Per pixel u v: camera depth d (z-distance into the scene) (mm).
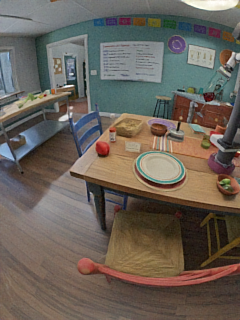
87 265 182
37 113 3950
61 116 3732
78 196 1400
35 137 2055
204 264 706
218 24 1470
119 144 849
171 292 618
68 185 1529
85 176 618
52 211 1217
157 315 489
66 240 982
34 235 977
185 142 884
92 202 1341
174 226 674
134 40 2318
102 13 1934
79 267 181
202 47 1912
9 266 686
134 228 677
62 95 2071
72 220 1154
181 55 2186
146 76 2703
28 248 863
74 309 527
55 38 2705
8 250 800
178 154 760
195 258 808
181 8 1387
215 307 429
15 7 1017
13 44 2274
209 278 178
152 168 639
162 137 937
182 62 2264
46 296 571
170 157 693
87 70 3036
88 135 1108
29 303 491
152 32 2097
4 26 1467
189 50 2059
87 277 741
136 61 2577
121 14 1991
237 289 476
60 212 1217
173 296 590
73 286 671
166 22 1870
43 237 976
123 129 897
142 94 2985
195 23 1665
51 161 1914
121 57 2621
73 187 1506
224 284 556
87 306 557
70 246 941
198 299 525
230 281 557
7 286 543
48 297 568
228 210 442
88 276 748
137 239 623
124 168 656
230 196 473
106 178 598
